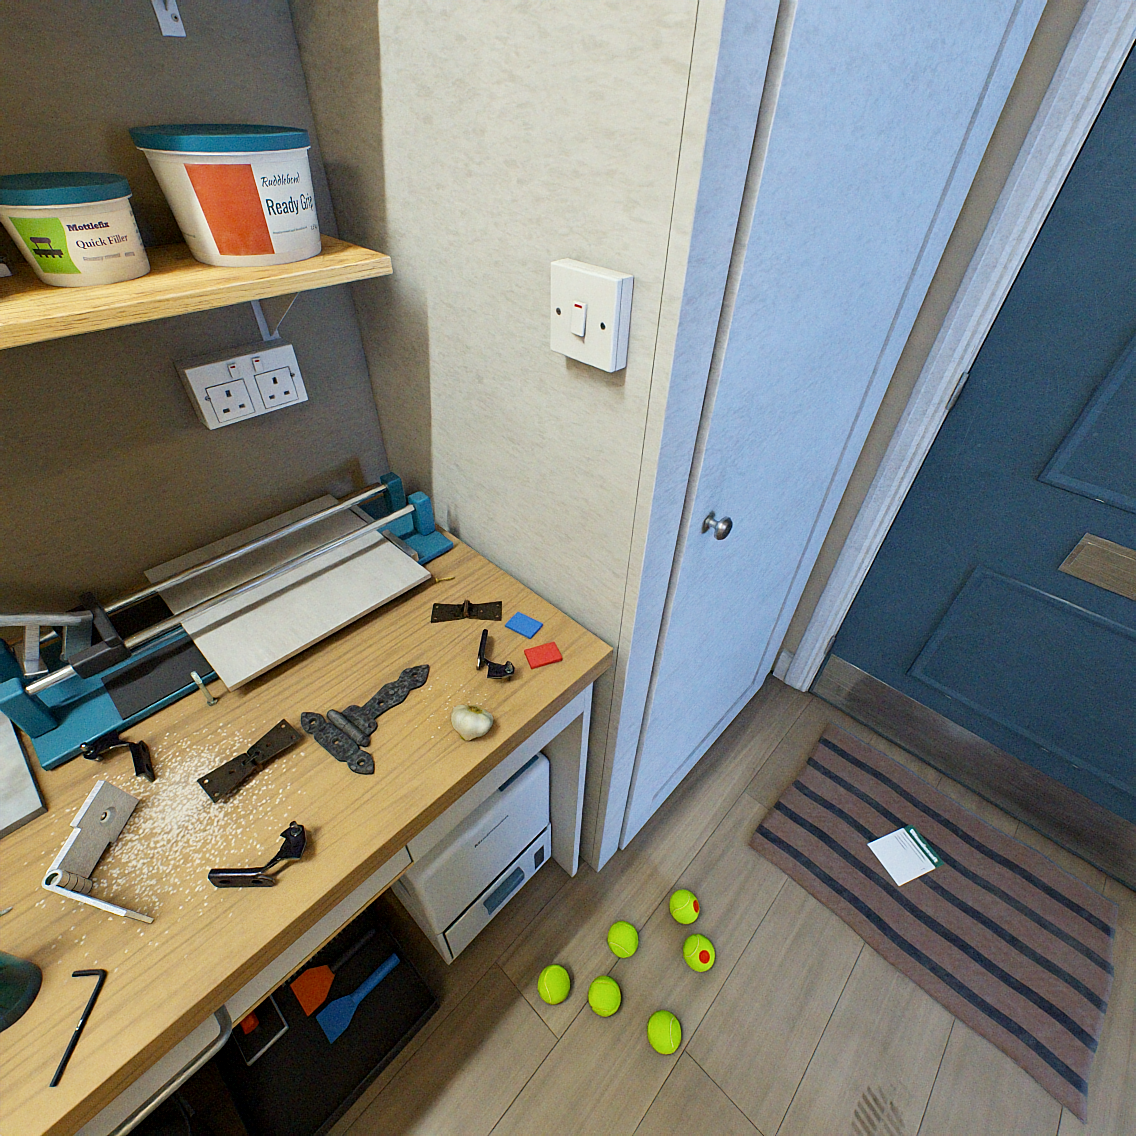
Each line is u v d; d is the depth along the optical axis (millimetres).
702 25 388
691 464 673
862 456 1314
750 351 616
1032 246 963
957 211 974
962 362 1087
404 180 672
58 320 490
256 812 595
